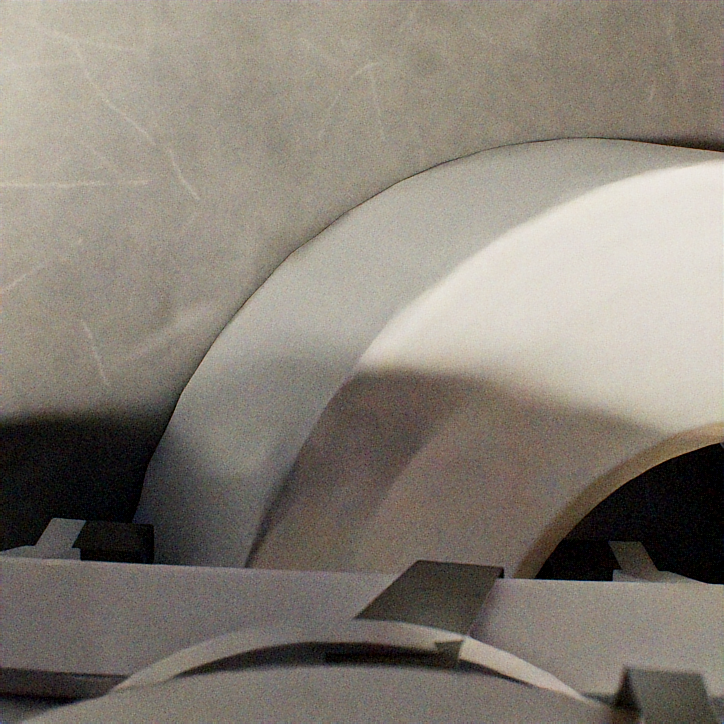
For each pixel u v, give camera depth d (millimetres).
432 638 133
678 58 282
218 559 221
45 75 246
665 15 280
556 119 276
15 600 175
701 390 232
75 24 246
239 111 257
